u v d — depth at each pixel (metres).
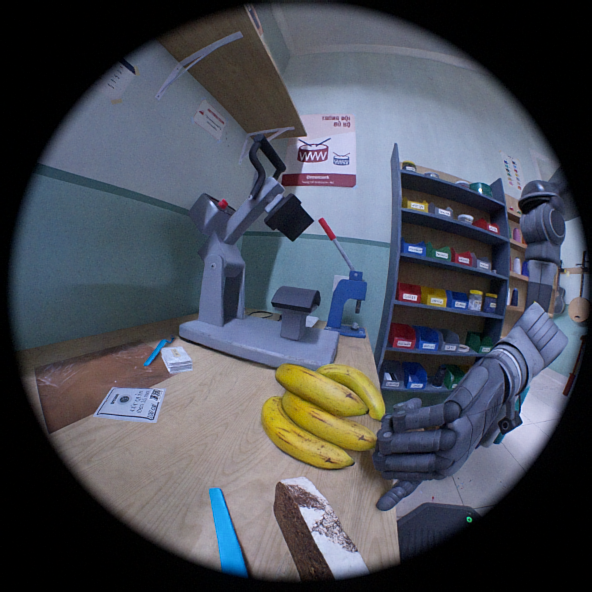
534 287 0.208
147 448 0.123
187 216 0.656
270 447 0.189
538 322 0.095
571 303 0.866
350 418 0.260
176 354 0.334
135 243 0.455
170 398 0.233
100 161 0.243
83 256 0.280
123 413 0.143
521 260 0.632
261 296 1.067
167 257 0.602
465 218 0.647
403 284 0.868
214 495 0.096
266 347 0.415
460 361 0.791
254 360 0.404
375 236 0.903
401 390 0.737
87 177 0.226
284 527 0.069
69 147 0.146
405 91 0.734
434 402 0.840
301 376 0.219
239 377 0.353
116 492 0.054
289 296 0.455
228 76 0.402
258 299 1.072
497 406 0.081
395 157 0.701
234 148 0.805
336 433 0.171
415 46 0.536
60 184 0.162
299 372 0.225
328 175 0.939
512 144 0.530
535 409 0.676
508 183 0.609
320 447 0.164
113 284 0.395
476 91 0.531
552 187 0.128
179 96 0.369
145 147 0.366
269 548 0.055
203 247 0.521
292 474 0.148
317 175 0.954
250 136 0.888
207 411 0.233
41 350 0.145
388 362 0.900
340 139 0.904
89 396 0.142
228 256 0.522
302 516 0.052
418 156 0.797
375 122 0.838
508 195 0.620
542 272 0.185
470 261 0.633
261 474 0.143
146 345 0.377
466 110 0.612
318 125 0.927
